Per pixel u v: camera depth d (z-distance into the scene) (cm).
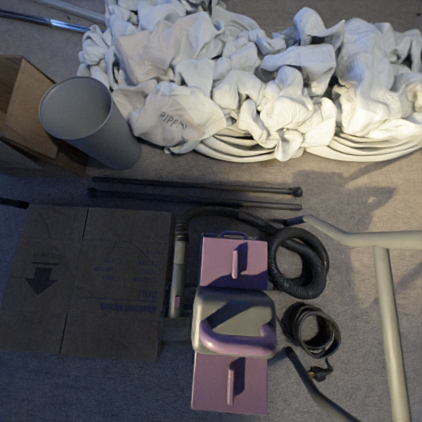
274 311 32.1
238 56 51.6
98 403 51.2
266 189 61.3
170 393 51.7
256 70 58.1
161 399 51.4
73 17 80.9
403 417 20.5
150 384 52.2
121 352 49.8
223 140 62.7
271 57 51.3
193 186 62.1
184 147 60.3
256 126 52.4
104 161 56.9
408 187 64.7
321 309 52.8
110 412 50.8
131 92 55.8
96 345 50.1
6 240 60.5
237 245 38.1
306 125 54.8
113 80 65.4
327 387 52.1
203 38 52.1
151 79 56.1
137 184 63.3
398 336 22.1
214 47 54.2
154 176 65.3
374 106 48.7
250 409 32.2
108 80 63.7
